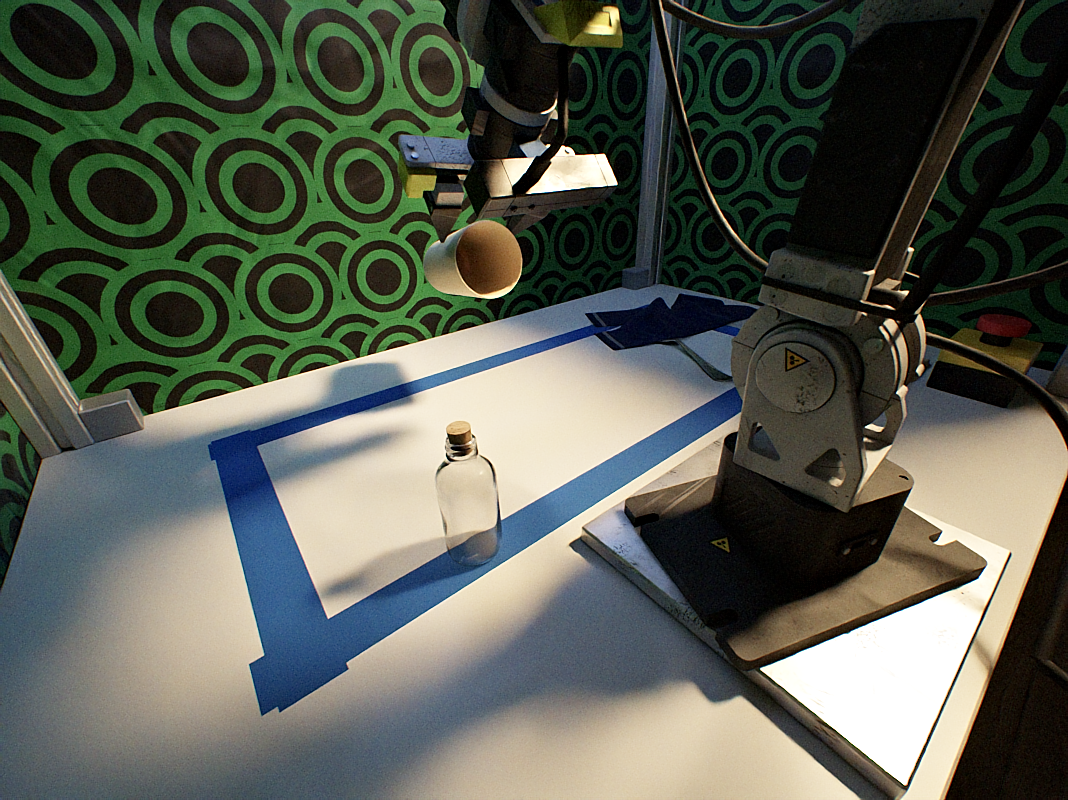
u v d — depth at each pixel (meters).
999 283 0.220
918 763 0.192
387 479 0.391
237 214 0.489
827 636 0.239
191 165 0.452
